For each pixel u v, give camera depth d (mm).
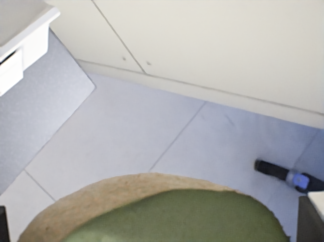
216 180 1948
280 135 2107
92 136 1622
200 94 839
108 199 101
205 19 675
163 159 1792
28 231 104
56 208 106
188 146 1844
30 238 101
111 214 96
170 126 1785
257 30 624
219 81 771
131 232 99
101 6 824
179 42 759
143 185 104
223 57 716
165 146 1787
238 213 109
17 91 456
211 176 1930
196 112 1839
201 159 1888
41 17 301
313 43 577
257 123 2020
